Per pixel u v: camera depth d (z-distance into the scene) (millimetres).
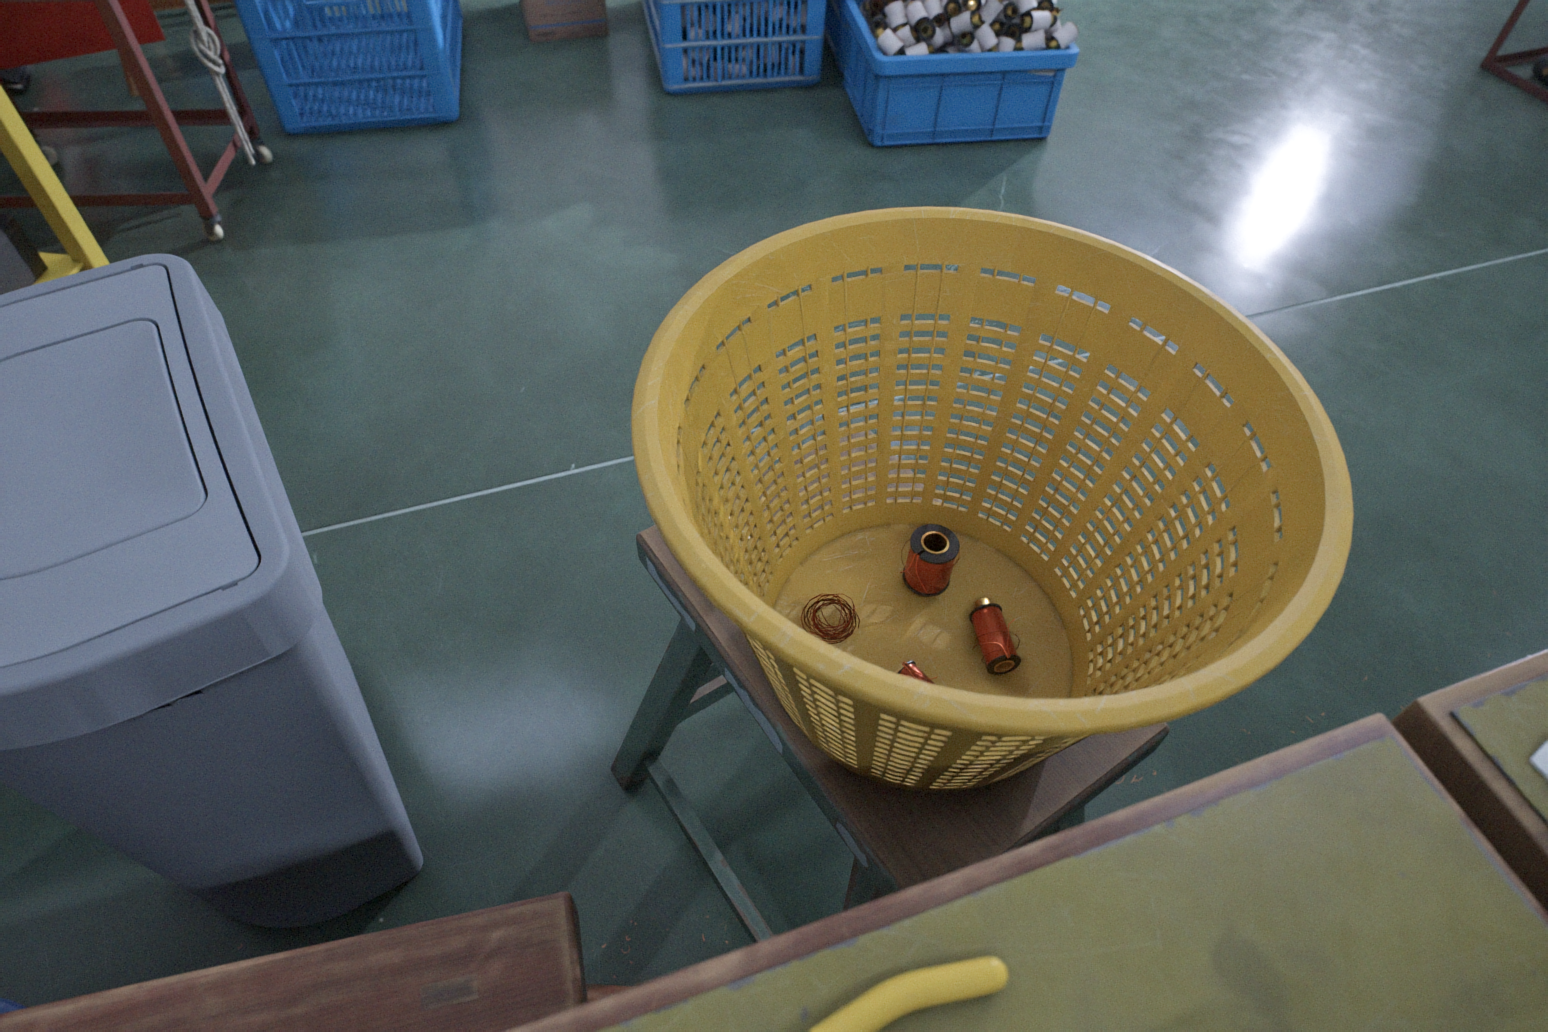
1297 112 2329
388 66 2319
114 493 665
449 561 1370
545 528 1414
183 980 531
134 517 646
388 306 1738
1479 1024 343
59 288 799
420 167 2045
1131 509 695
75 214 1514
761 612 451
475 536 1401
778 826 1134
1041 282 686
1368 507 1489
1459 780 420
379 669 1253
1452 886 375
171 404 713
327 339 1675
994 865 378
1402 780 404
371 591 1333
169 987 528
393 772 1162
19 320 771
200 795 747
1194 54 2520
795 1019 339
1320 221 2015
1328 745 416
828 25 2454
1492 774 409
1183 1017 342
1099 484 720
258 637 624
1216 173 2127
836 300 691
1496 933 364
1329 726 1238
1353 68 2499
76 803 720
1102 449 710
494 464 1494
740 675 741
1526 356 1743
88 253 1548
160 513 648
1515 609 1368
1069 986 348
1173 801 398
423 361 1644
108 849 1090
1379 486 1519
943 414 765
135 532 634
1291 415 563
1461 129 2301
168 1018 518
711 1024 337
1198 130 2252
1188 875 376
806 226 659
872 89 2070
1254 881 375
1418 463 1555
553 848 1108
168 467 676
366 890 1037
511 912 561
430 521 1417
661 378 556
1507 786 406
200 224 1890
